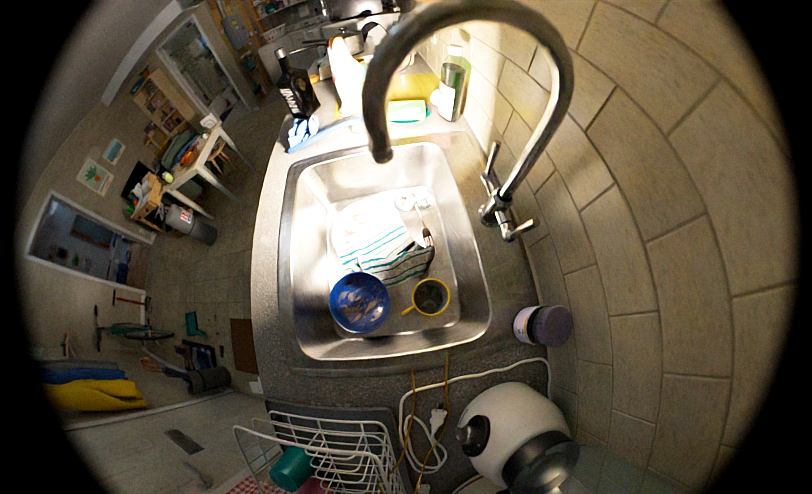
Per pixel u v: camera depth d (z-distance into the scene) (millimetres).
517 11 52
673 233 67
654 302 87
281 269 362
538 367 276
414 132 481
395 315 489
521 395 205
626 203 124
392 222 554
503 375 279
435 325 476
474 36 287
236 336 1100
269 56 1946
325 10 565
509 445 128
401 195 599
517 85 247
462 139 465
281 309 333
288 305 337
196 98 1423
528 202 331
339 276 529
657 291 85
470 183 415
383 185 587
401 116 459
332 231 559
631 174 109
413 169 545
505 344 298
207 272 1304
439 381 285
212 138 997
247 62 1561
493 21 64
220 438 323
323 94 601
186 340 1010
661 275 81
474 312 400
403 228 549
